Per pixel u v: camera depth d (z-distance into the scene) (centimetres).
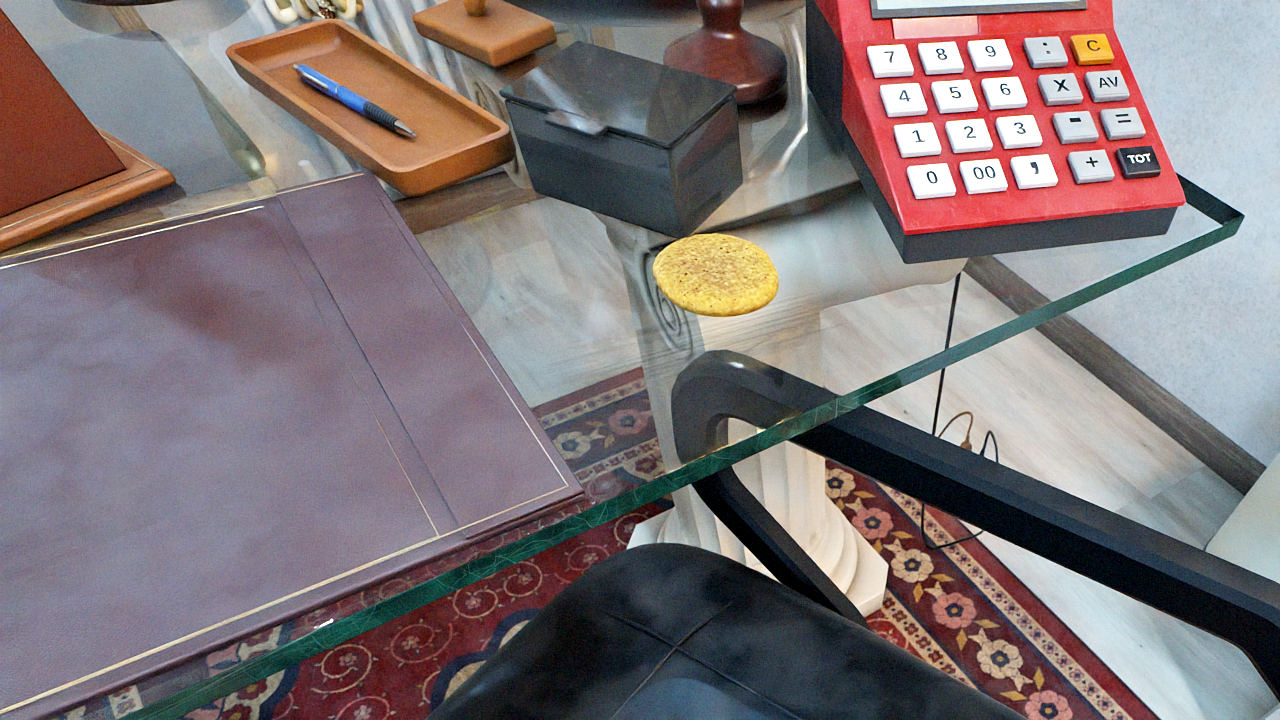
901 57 44.2
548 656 54.5
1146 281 137.6
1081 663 121.2
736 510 61.0
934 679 56.4
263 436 33.8
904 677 55.8
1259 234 117.1
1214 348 133.5
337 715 108.3
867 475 48.4
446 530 31.9
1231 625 41.2
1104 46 46.8
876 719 53.3
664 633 55.5
